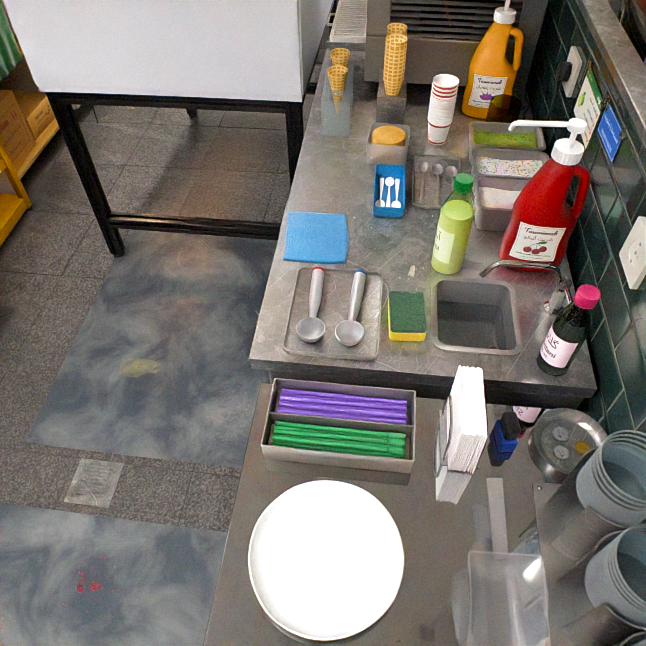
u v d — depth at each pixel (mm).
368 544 796
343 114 1497
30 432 1876
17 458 1819
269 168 2826
